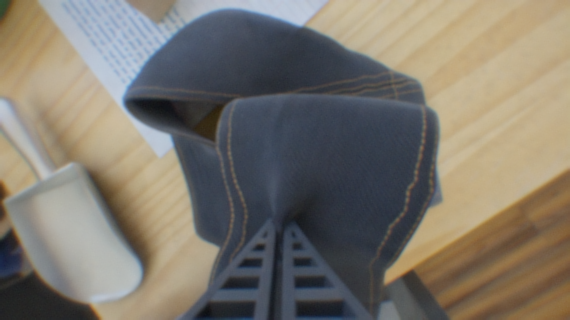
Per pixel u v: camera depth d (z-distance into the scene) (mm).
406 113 88
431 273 748
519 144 164
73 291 210
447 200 174
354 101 98
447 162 173
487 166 168
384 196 84
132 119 214
